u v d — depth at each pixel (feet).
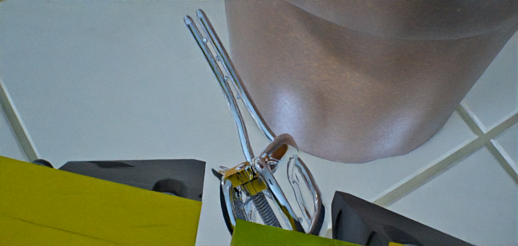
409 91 0.895
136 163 0.577
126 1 1.256
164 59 1.200
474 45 0.816
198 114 1.152
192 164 0.642
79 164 0.515
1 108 1.137
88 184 0.450
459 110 1.193
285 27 0.843
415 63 0.827
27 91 1.155
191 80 1.183
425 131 1.063
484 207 1.101
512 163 1.144
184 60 1.202
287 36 0.857
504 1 0.708
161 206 0.448
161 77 1.183
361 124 0.985
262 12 0.860
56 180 0.445
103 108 1.147
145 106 1.154
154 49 1.209
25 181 0.435
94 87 1.166
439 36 0.753
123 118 1.141
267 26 0.875
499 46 0.879
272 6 0.827
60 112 1.139
